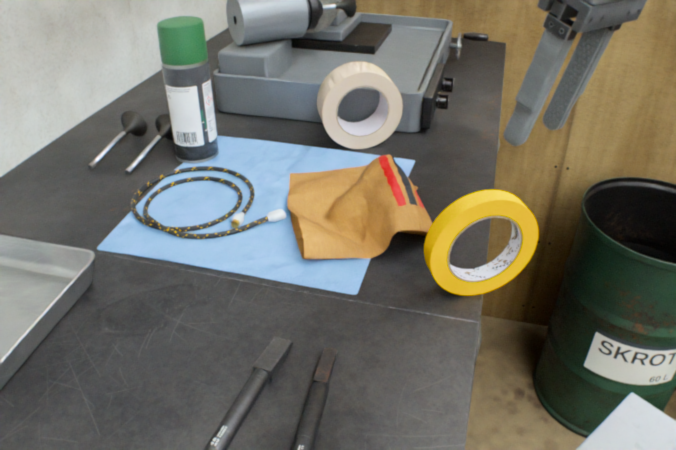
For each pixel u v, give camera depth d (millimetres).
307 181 783
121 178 806
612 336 1297
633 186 1446
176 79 766
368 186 693
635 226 1510
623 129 1436
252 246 672
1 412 467
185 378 507
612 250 1219
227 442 440
